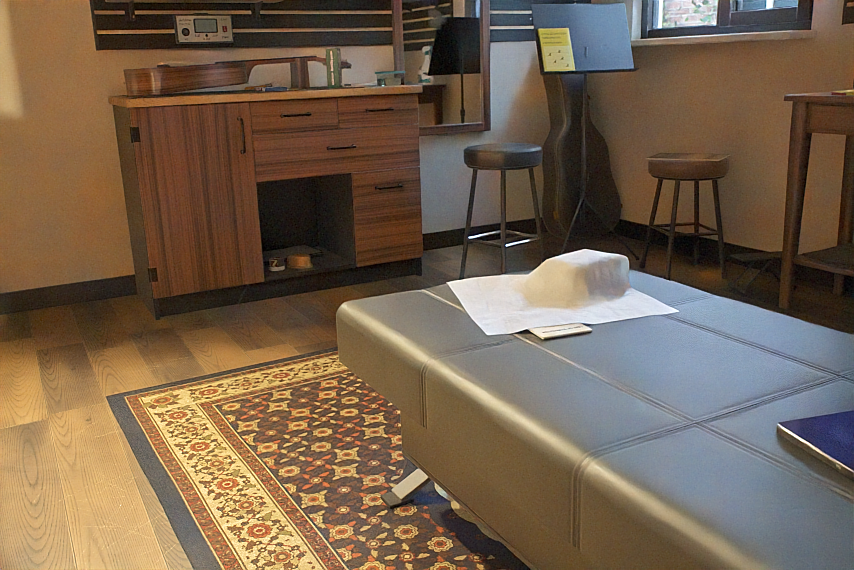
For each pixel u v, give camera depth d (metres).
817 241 3.359
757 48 3.474
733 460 1.027
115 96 3.320
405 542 1.643
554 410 1.188
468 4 4.000
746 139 3.597
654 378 1.298
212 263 3.225
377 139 3.445
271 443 2.098
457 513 1.743
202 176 3.130
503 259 3.346
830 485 0.964
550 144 4.211
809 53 3.259
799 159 2.909
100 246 3.464
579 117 4.196
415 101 3.490
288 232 3.824
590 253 1.830
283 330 3.015
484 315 1.647
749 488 0.959
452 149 4.177
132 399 2.408
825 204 3.300
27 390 2.520
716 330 1.519
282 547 1.640
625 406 1.196
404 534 1.671
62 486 1.925
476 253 4.124
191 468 1.979
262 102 3.177
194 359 2.743
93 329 3.101
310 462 1.989
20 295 3.344
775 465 1.017
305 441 2.102
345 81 3.821
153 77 2.994
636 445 1.080
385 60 3.893
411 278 3.685
